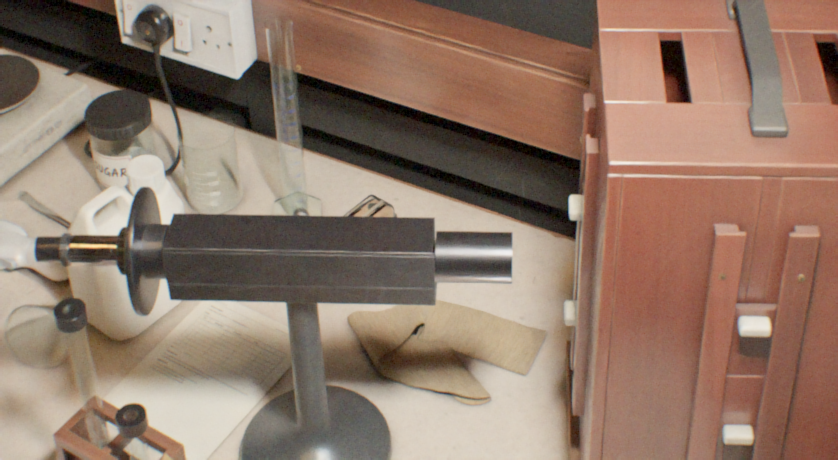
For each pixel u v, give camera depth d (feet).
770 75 3.564
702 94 3.662
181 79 6.190
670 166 3.454
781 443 3.954
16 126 5.868
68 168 5.946
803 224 3.536
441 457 4.711
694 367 3.848
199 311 5.264
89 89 6.380
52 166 5.960
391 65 5.258
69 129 6.069
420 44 5.132
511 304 5.255
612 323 3.771
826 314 3.708
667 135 3.534
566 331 5.141
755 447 3.968
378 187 5.796
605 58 3.798
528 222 5.742
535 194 5.526
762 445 3.961
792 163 3.436
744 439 3.904
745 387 3.853
